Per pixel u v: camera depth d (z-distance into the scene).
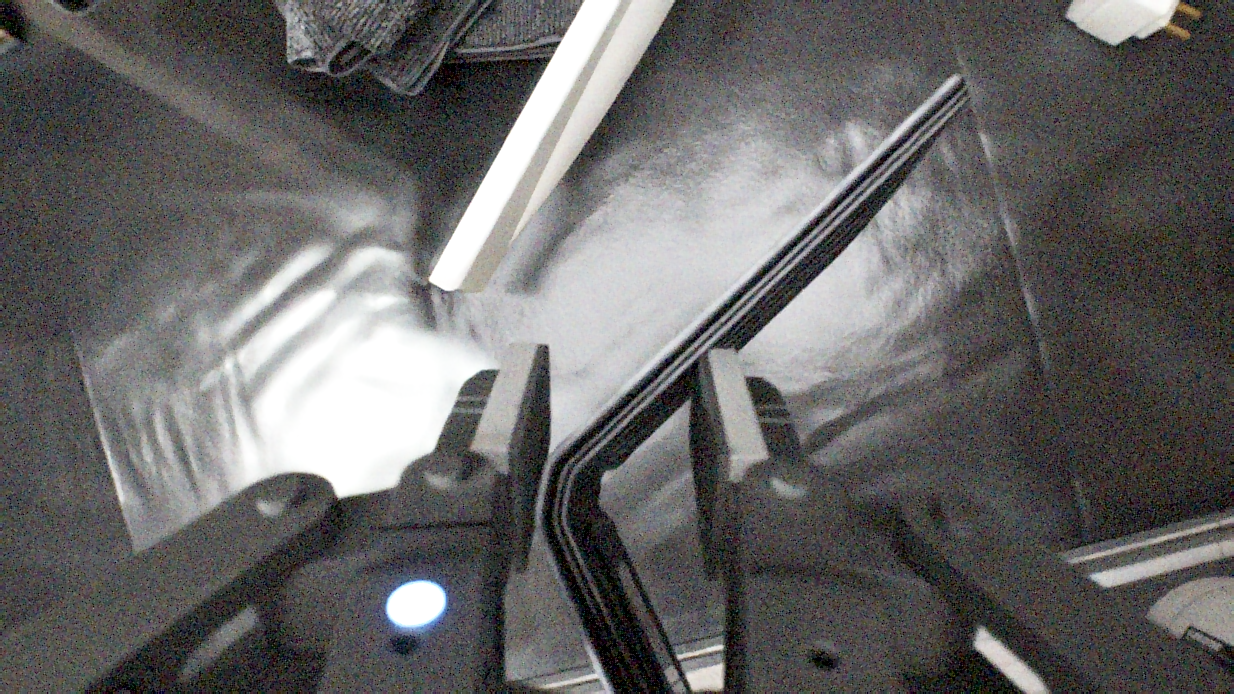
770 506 0.080
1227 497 0.416
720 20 0.434
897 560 0.080
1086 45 0.413
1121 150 0.414
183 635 0.064
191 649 0.065
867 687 0.053
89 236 0.482
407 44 0.389
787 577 0.063
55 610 0.064
